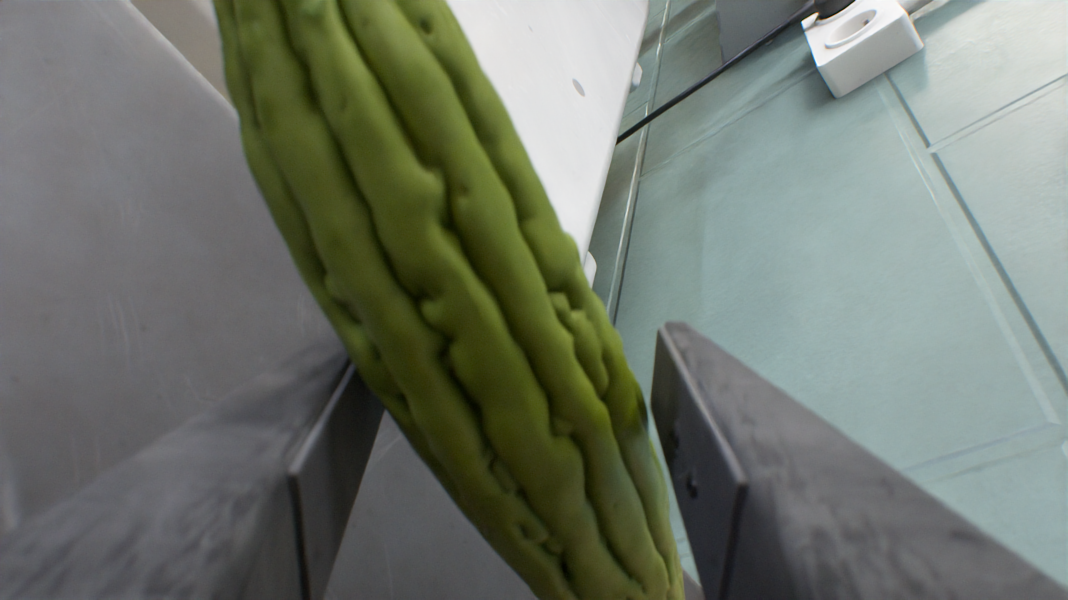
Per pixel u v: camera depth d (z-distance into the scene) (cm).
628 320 56.9
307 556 7.9
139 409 14.5
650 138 86.5
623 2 66.5
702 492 9.0
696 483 9.2
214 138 19.1
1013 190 38.7
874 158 50.3
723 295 50.3
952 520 6.8
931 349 34.5
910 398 33.3
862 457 7.9
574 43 49.9
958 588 5.9
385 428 19.4
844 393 36.2
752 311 46.6
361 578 16.8
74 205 15.3
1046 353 30.3
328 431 8.7
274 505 7.1
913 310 37.2
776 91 71.1
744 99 75.2
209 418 8.3
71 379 13.7
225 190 18.7
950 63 52.8
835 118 58.6
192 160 18.2
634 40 63.5
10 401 12.7
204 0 24.0
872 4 62.0
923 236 40.9
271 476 7.3
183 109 18.7
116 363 14.5
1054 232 34.7
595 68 51.1
